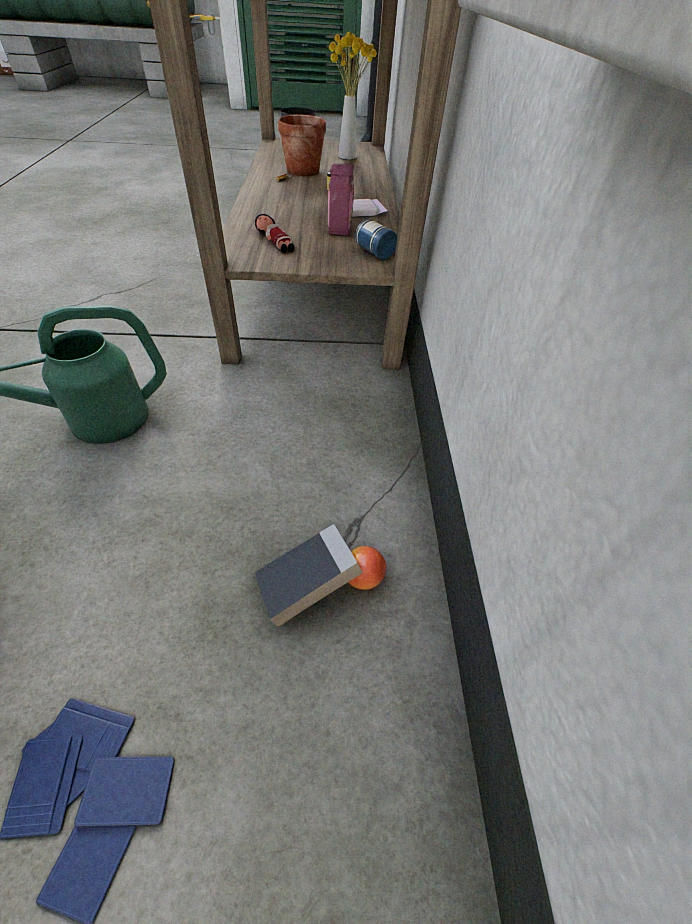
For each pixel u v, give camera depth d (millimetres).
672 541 285
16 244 1641
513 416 537
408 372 1230
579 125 407
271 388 1158
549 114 465
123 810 571
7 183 2048
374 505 922
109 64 3743
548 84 469
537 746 456
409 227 951
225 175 2256
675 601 281
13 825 560
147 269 1558
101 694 667
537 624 463
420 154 850
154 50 3170
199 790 596
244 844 562
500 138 603
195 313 1382
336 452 1017
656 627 297
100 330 1298
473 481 678
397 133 1630
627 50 145
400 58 1602
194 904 524
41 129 2662
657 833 291
